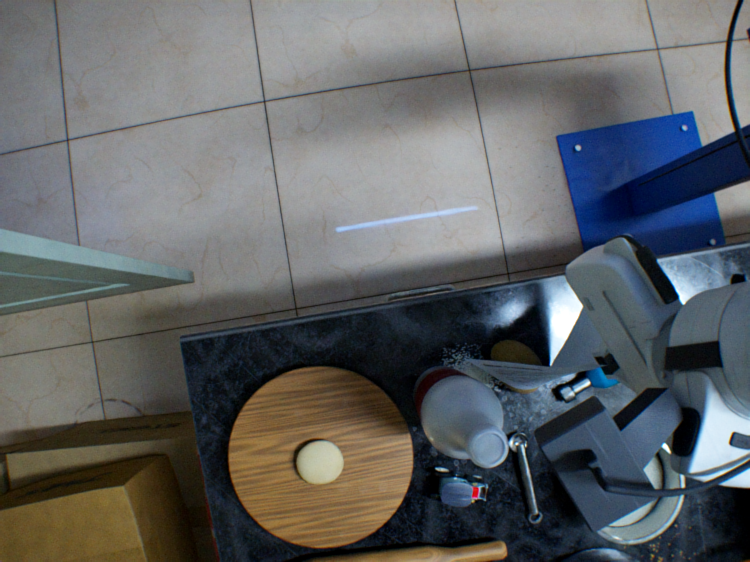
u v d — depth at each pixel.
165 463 1.125
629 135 1.570
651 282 0.379
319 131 1.575
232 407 0.712
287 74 1.580
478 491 0.683
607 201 1.562
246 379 0.714
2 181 1.562
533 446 0.714
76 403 1.540
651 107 1.587
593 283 0.419
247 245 1.561
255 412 0.676
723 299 0.316
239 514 0.707
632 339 0.414
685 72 1.593
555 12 1.595
